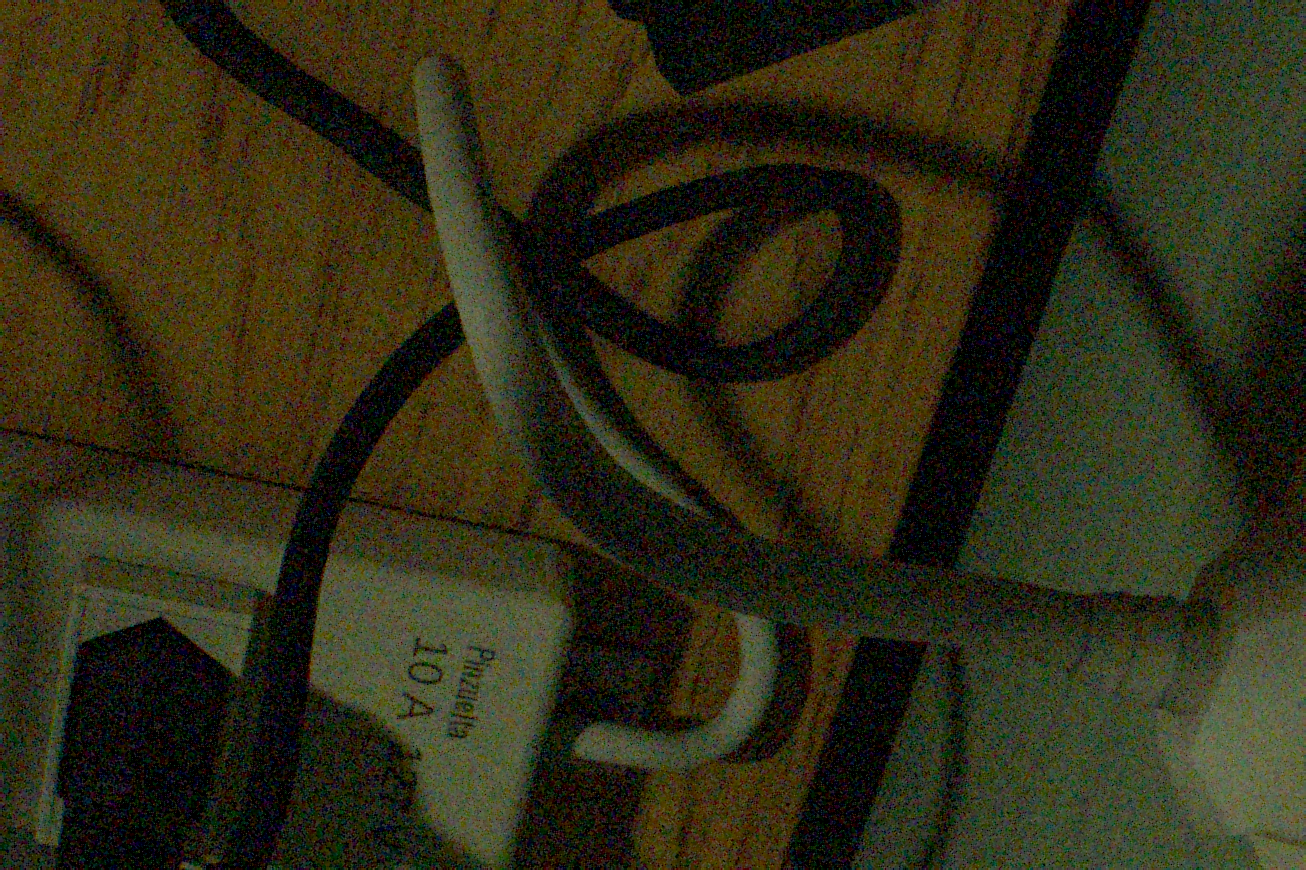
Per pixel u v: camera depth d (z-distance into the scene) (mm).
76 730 366
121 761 331
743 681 404
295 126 355
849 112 370
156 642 349
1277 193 327
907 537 460
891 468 400
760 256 379
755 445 393
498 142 362
